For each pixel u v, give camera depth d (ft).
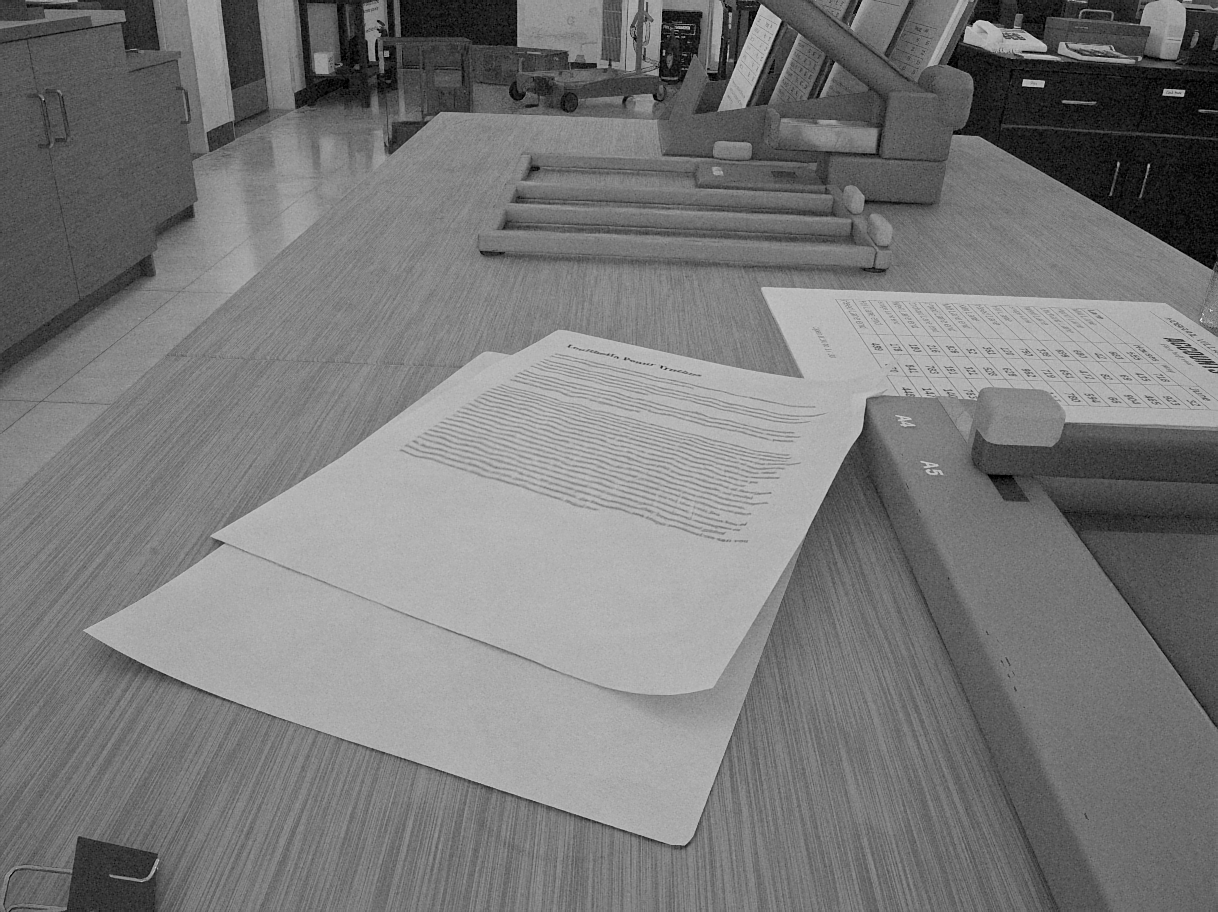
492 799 0.900
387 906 0.794
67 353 8.143
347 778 0.915
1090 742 0.851
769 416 1.641
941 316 2.120
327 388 1.694
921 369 1.844
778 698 1.036
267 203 12.826
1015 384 1.797
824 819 0.892
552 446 1.510
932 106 2.929
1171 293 2.381
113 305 9.210
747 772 0.941
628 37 23.609
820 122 3.053
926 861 0.853
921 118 2.947
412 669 1.052
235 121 17.970
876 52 2.919
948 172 3.602
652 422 1.609
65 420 7.039
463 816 0.881
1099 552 1.133
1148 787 0.805
